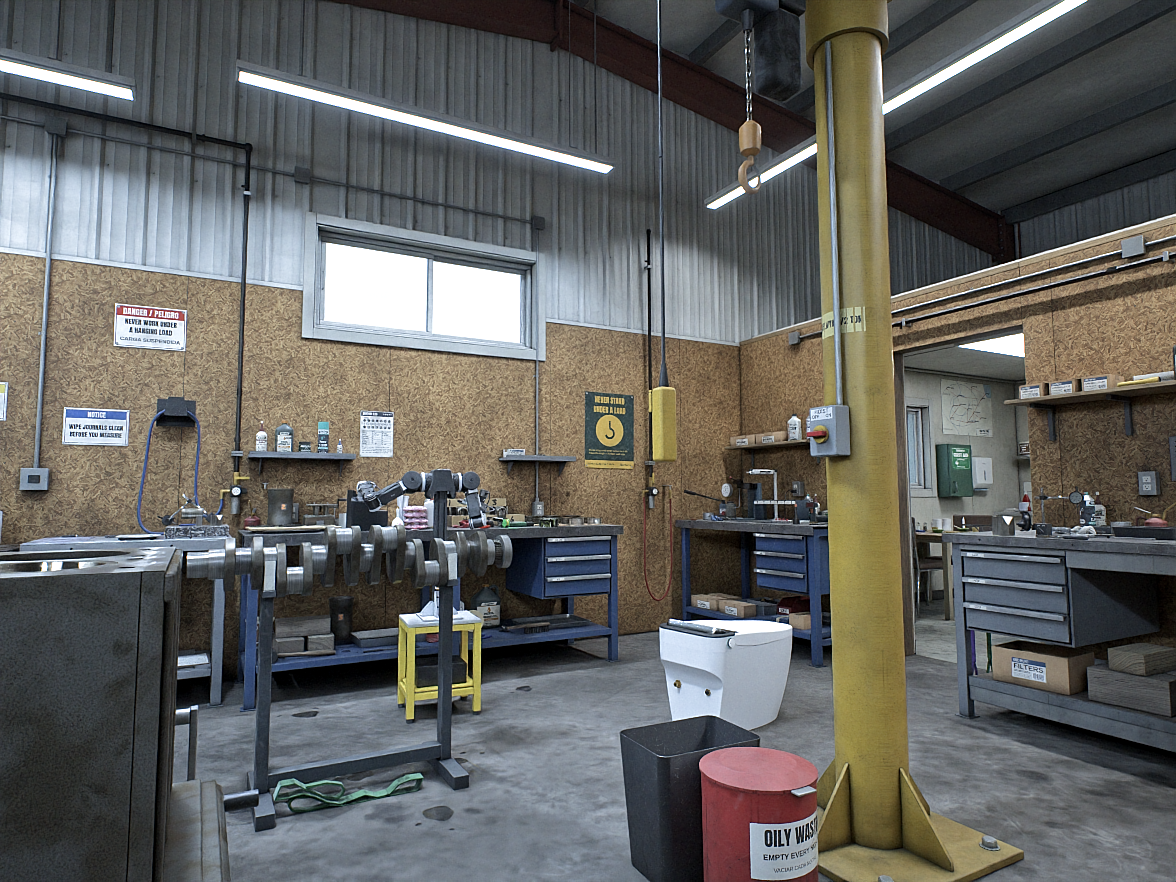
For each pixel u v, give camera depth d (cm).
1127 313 371.5
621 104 598.8
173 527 377.2
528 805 252.2
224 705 375.4
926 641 533.5
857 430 226.3
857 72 235.1
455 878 204.1
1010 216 847.0
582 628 472.8
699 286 625.3
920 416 766.2
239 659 422.8
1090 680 310.3
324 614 454.9
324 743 316.7
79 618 66.4
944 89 645.5
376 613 470.4
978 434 801.0
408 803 254.3
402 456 486.4
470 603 502.0
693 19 590.8
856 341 228.4
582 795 260.5
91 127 414.8
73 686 65.8
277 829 234.7
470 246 520.5
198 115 442.6
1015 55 596.3
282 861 214.0
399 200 500.3
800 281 686.0
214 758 299.0
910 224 773.5
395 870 208.6
